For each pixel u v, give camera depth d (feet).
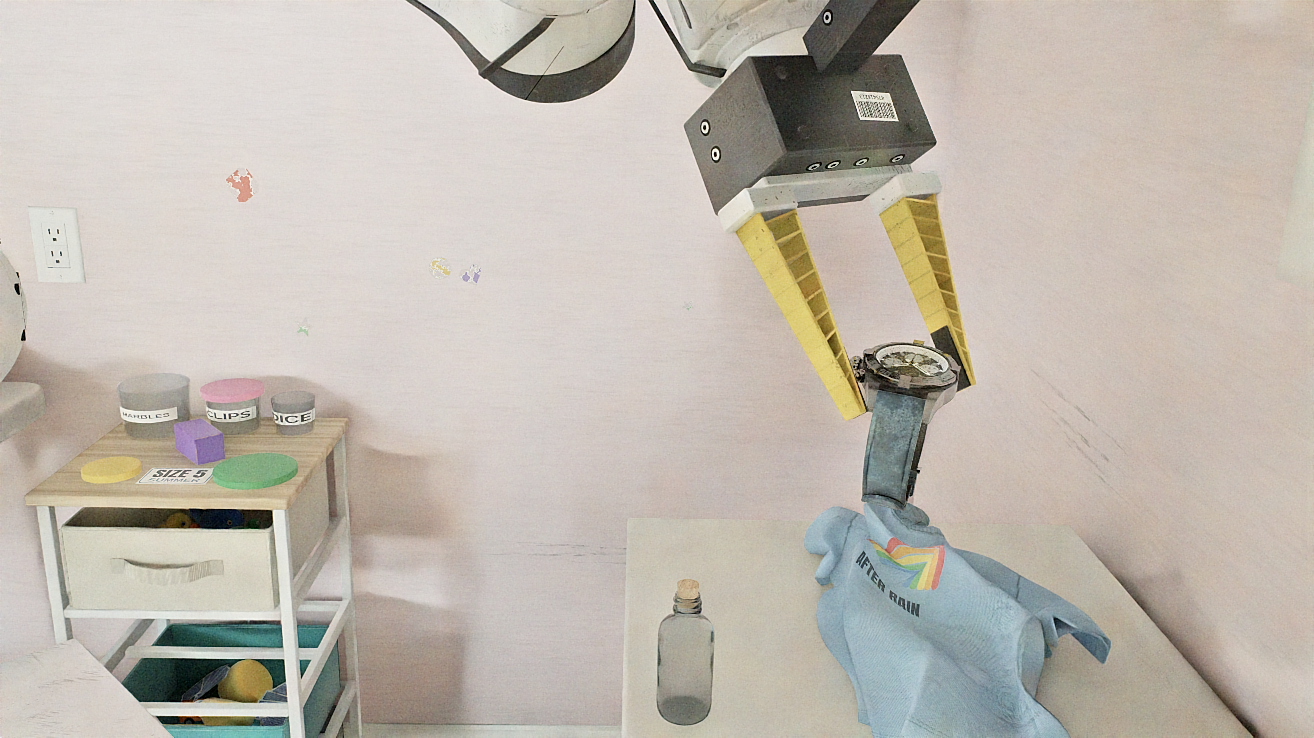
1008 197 4.574
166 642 5.894
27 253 5.509
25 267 5.529
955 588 2.886
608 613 6.163
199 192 5.440
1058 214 4.028
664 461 5.907
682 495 5.967
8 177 5.399
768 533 3.551
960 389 1.790
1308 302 2.528
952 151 5.403
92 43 5.229
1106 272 3.608
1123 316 3.476
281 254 5.538
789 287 1.667
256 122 5.350
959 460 5.181
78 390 5.719
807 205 1.895
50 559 4.828
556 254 5.569
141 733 2.619
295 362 5.702
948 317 1.797
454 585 6.092
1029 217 4.325
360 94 5.322
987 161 4.859
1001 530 3.623
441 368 5.729
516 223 5.519
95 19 5.198
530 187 5.469
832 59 1.700
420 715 6.325
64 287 5.562
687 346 5.725
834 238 5.578
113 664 5.403
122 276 5.553
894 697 2.584
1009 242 4.550
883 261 5.618
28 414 5.419
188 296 5.589
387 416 5.798
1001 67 4.699
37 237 5.469
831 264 5.616
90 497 4.714
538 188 5.472
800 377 5.788
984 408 4.828
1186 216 3.093
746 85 1.680
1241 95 2.826
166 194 5.440
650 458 5.900
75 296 5.577
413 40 5.256
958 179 5.291
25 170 5.392
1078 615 2.794
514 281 5.605
